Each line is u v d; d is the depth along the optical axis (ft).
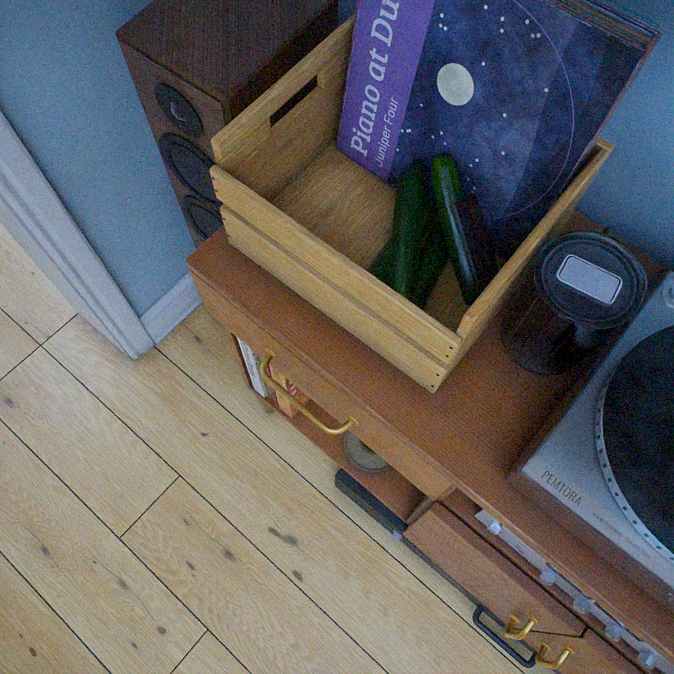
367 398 2.556
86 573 4.530
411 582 4.536
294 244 2.356
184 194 3.685
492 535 3.032
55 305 5.397
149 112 3.121
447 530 3.170
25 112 2.976
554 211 2.154
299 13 2.804
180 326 5.337
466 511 3.076
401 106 2.563
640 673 2.838
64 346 5.244
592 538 2.188
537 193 2.415
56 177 3.370
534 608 3.103
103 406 5.038
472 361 2.630
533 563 2.927
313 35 2.878
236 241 2.761
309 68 2.445
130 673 4.279
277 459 4.884
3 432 4.940
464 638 4.396
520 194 2.468
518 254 2.082
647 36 1.887
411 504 4.221
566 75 2.048
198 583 4.512
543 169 2.329
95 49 3.064
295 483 4.810
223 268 2.794
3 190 3.094
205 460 4.872
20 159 3.032
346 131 2.861
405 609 4.464
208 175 3.231
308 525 4.686
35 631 4.376
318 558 4.592
